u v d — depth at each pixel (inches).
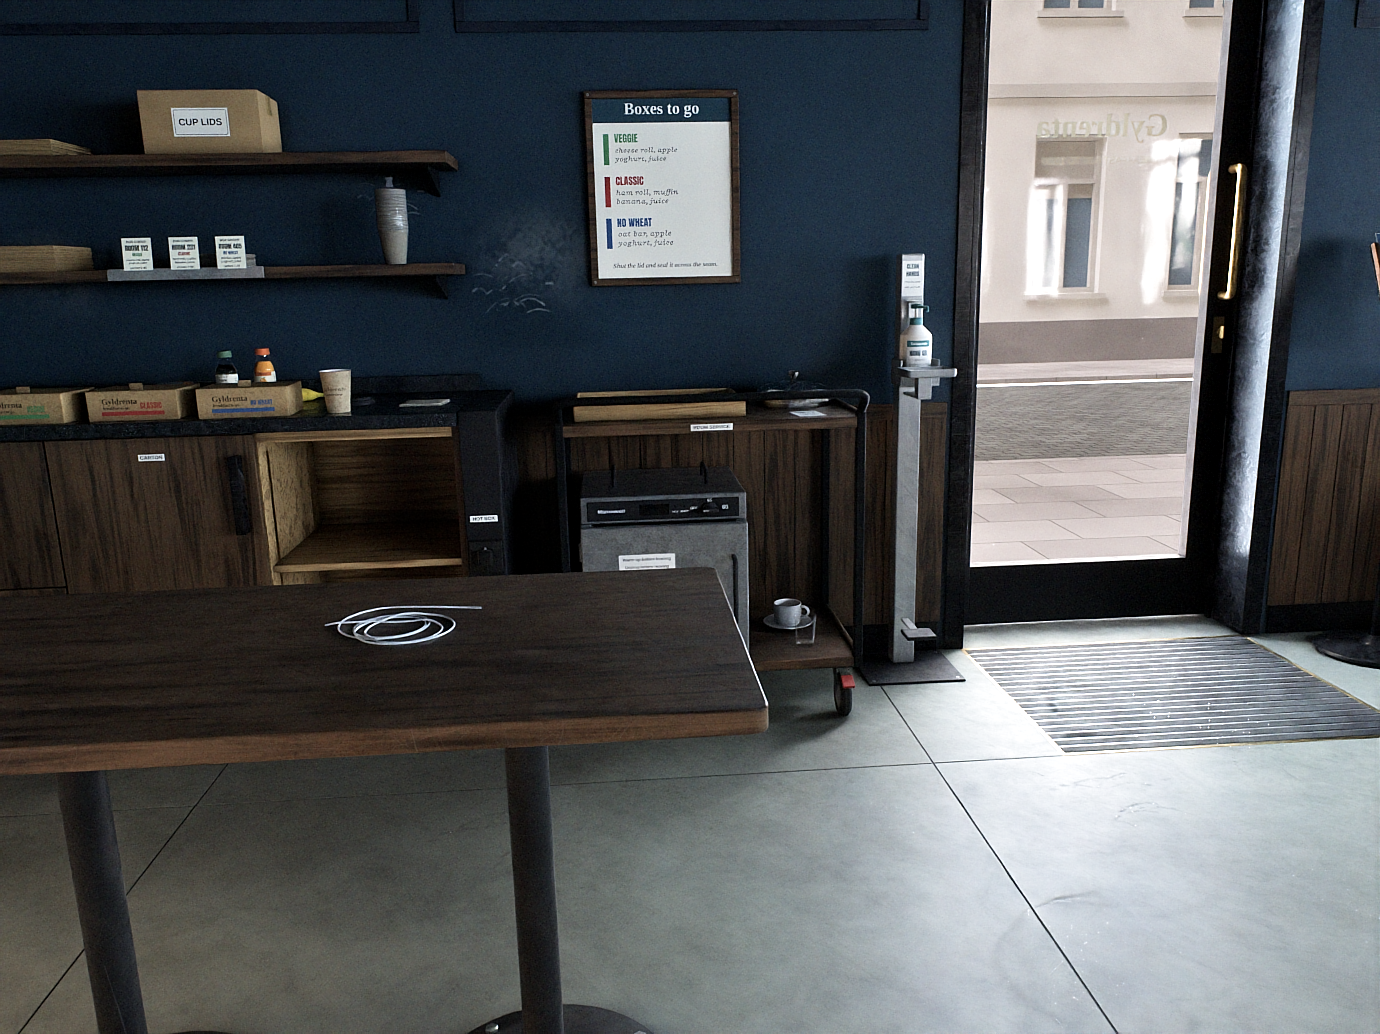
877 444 130.72
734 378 127.59
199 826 96.63
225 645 55.81
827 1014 70.21
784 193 123.27
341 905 83.81
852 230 124.83
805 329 126.97
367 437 105.91
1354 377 133.90
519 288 123.24
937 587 135.53
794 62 120.16
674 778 103.97
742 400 105.66
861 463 110.73
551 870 59.40
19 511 103.92
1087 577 145.66
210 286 120.45
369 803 100.19
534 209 121.43
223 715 46.67
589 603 61.61
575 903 83.36
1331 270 130.58
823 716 117.55
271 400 104.10
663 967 75.38
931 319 127.93
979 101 122.52
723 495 112.20
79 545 105.12
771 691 124.95
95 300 119.79
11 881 88.30
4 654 55.20
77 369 121.28
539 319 124.20
